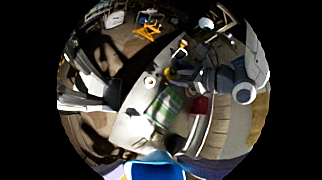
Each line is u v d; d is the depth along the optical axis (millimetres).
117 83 812
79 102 128
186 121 409
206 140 376
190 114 442
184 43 604
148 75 360
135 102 294
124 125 236
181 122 388
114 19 723
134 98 296
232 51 346
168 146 299
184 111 420
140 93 316
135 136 242
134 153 720
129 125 248
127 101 276
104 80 560
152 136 269
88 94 309
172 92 383
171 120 332
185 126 395
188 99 464
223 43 517
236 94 57
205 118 431
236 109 211
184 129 386
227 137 162
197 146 305
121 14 735
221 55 537
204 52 91
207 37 953
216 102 541
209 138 365
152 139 251
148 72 365
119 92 803
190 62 570
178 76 470
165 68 430
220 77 81
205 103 380
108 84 702
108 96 701
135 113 280
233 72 70
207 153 251
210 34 864
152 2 2834
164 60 446
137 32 1407
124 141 204
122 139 203
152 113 302
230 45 311
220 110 445
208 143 333
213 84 100
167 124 315
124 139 209
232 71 72
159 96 346
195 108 423
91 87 366
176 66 483
